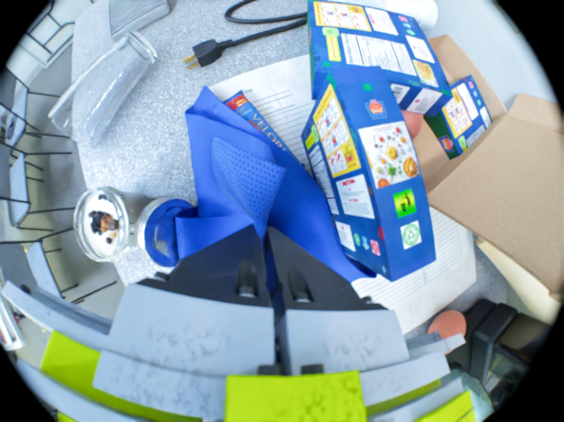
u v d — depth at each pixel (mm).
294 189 211
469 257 239
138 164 230
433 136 217
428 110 153
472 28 144
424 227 105
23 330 1141
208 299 54
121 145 229
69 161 1115
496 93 175
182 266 65
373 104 102
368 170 103
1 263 361
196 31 226
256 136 202
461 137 191
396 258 105
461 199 136
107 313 1147
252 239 98
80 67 223
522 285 143
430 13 141
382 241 107
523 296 142
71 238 1130
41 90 1083
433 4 132
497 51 130
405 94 141
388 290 237
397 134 103
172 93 228
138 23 209
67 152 1069
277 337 60
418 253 105
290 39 228
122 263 233
